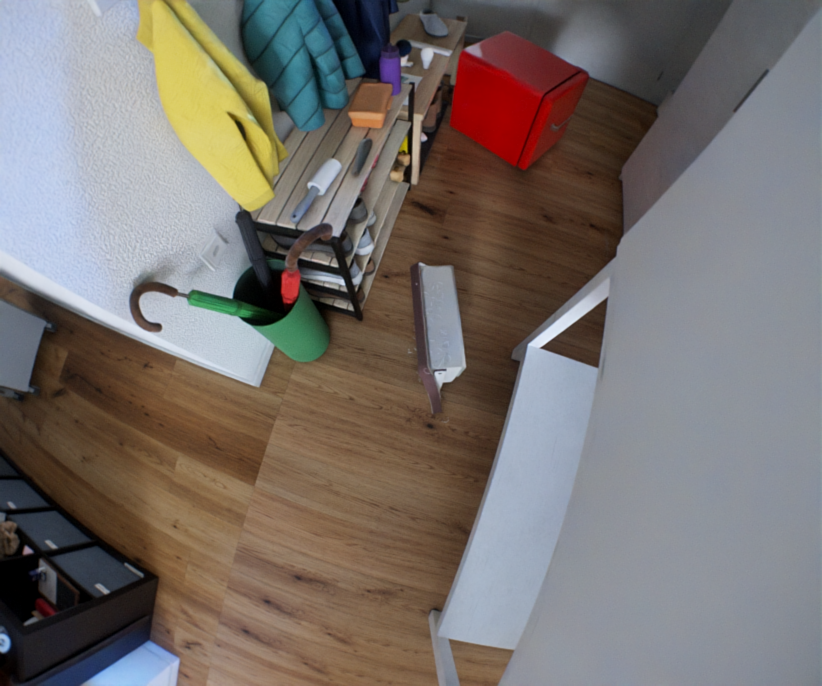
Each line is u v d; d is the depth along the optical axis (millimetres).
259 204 822
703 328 337
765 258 246
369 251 1278
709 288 338
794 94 178
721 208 327
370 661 1107
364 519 1273
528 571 1013
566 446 1126
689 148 1008
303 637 1130
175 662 1018
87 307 736
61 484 1245
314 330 1227
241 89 575
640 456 393
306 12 589
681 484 299
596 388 615
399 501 1294
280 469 1319
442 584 1205
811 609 97
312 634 1135
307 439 1353
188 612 1130
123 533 1209
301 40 645
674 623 215
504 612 974
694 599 209
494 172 1708
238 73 542
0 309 1062
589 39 1728
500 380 1422
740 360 265
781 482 174
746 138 272
